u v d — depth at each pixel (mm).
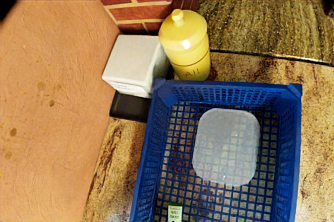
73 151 447
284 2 482
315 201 362
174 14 315
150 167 416
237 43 493
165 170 464
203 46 368
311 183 373
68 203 456
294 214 279
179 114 493
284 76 439
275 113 427
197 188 439
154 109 396
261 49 471
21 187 325
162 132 469
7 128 284
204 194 426
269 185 397
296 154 299
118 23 499
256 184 405
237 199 404
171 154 475
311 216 358
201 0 561
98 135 527
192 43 339
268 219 382
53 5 310
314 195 366
